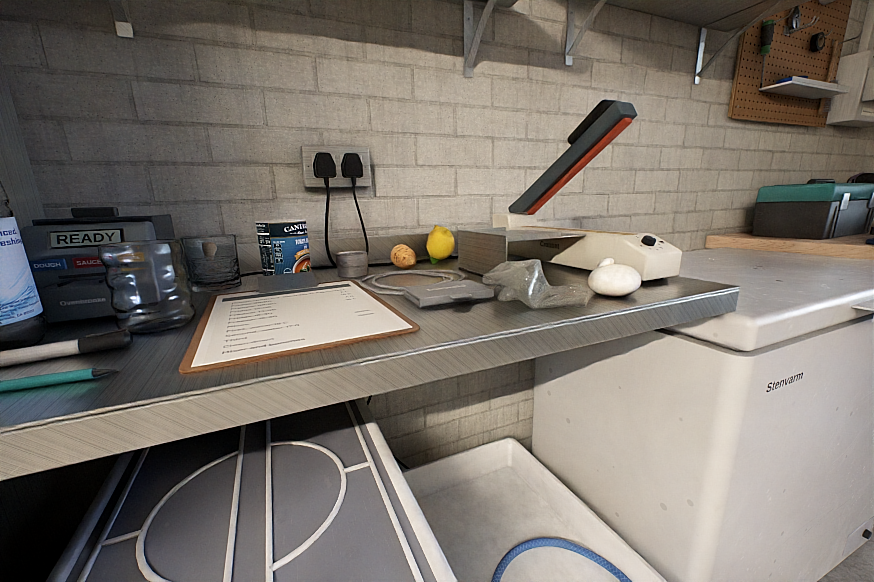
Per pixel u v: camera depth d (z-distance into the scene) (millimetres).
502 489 1015
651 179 1275
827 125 1638
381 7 826
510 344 408
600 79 1102
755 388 615
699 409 656
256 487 535
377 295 573
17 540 486
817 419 745
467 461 1040
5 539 467
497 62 962
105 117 681
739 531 710
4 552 463
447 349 376
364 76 842
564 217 1159
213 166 764
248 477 555
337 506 492
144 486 543
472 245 710
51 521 555
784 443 707
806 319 626
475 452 1045
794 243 1213
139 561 423
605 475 879
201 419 296
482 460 1062
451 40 903
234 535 454
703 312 540
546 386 1041
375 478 542
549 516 925
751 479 683
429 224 983
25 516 505
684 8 1089
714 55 1191
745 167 1469
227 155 769
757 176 1513
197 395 292
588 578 772
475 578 778
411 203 950
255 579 403
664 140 1261
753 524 730
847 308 681
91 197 698
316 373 327
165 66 700
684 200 1366
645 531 794
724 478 647
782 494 756
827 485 849
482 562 812
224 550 438
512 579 774
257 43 749
